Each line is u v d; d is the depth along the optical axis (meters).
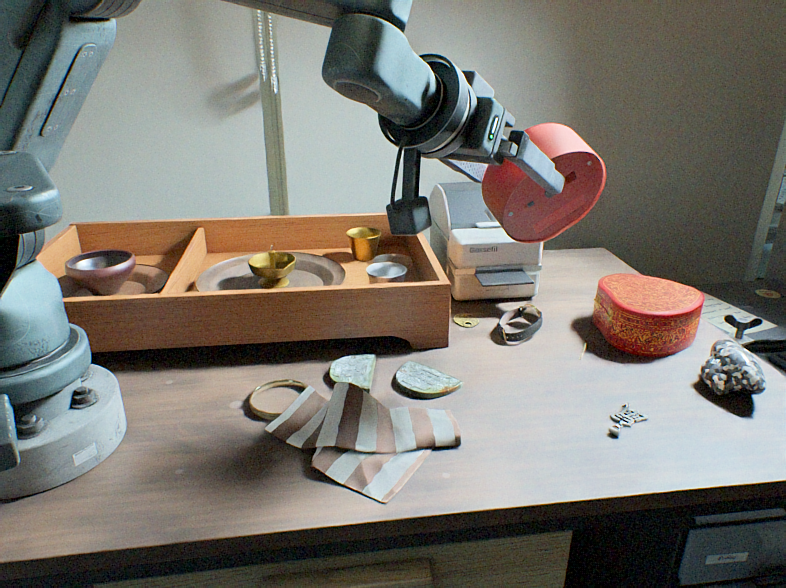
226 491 0.509
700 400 0.636
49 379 0.499
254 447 0.562
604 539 1.192
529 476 0.527
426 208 0.438
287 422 0.589
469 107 0.430
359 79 0.360
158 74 1.025
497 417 0.606
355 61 0.355
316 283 0.836
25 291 0.493
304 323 0.704
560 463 0.542
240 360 0.710
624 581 1.121
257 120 1.076
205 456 0.550
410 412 0.600
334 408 0.564
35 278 0.507
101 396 0.555
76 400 0.539
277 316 0.696
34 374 0.489
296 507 0.492
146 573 0.472
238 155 1.096
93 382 0.577
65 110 0.441
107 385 0.572
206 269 0.897
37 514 0.485
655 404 0.629
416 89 0.397
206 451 0.557
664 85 1.156
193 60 1.024
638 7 1.092
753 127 1.216
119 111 1.039
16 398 0.486
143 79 1.025
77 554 0.450
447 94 0.461
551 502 0.498
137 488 0.512
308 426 0.586
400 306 0.711
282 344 0.746
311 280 0.846
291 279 0.849
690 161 1.226
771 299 1.067
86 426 0.519
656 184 1.235
